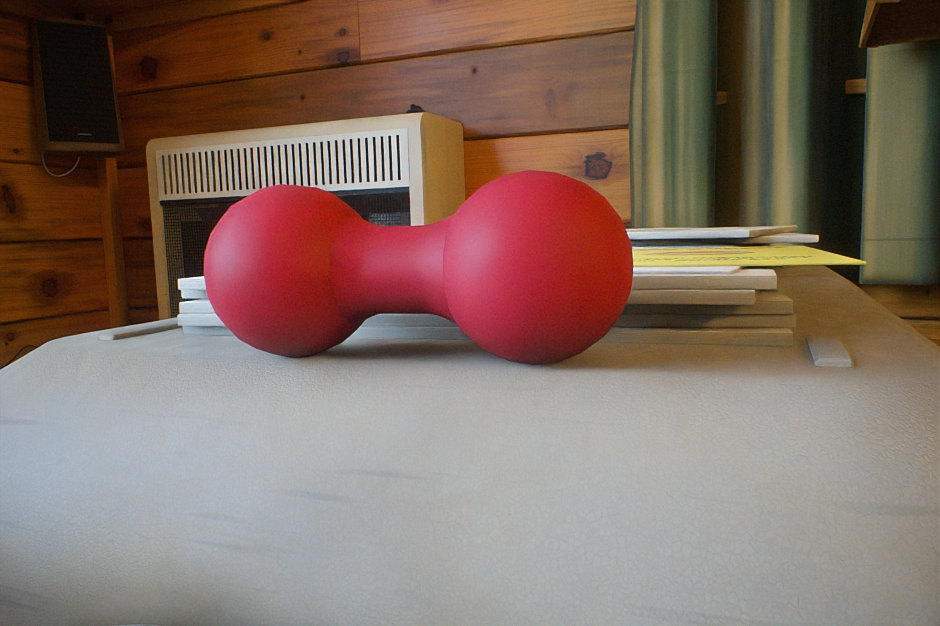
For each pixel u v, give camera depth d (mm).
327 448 256
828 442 207
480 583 218
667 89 1219
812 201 1162
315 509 247
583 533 215
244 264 268
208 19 1719
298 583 238
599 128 1423
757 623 190
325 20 1607
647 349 295
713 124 1222
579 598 207
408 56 1551
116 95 1684
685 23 1202
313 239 271
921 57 1089
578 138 1436
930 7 1014
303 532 244
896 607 182
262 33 1669
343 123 1405
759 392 227
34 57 1612
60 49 1615
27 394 320
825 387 223
